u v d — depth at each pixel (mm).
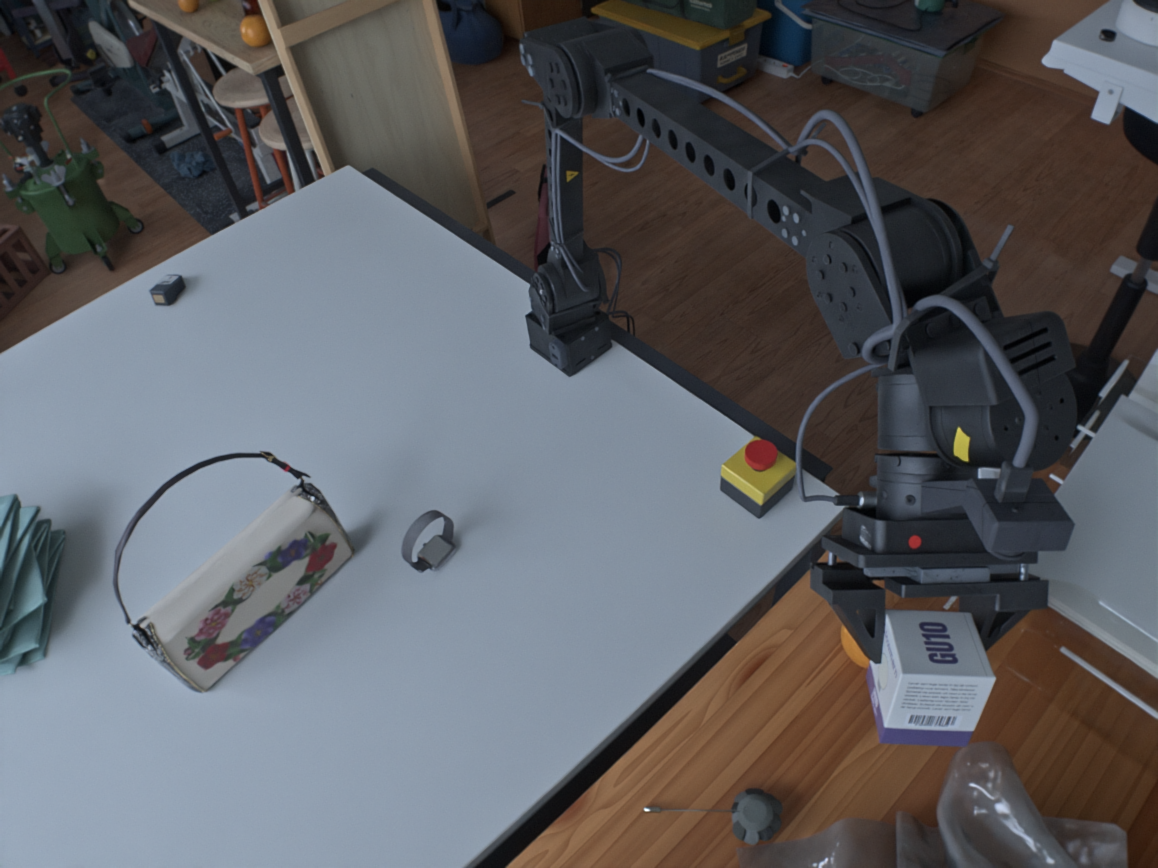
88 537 1054
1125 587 467
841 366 2117
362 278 1377
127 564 1019
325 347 1266
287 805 798
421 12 1761
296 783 813
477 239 1425
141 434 1176
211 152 2376
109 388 1253
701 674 1355
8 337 2564
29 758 847
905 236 408
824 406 2031
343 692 878
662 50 2983
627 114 646
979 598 434
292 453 1122
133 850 774
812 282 451
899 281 407
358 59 1718
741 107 549
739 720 580
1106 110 934
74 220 2614
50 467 1149
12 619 898
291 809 795
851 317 427
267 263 1437
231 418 1180
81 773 833
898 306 383
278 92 1676
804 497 462
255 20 1577
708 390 1134
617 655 880
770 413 2032
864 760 552
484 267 1364
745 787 548
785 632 623
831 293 437
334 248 1446
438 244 1421
